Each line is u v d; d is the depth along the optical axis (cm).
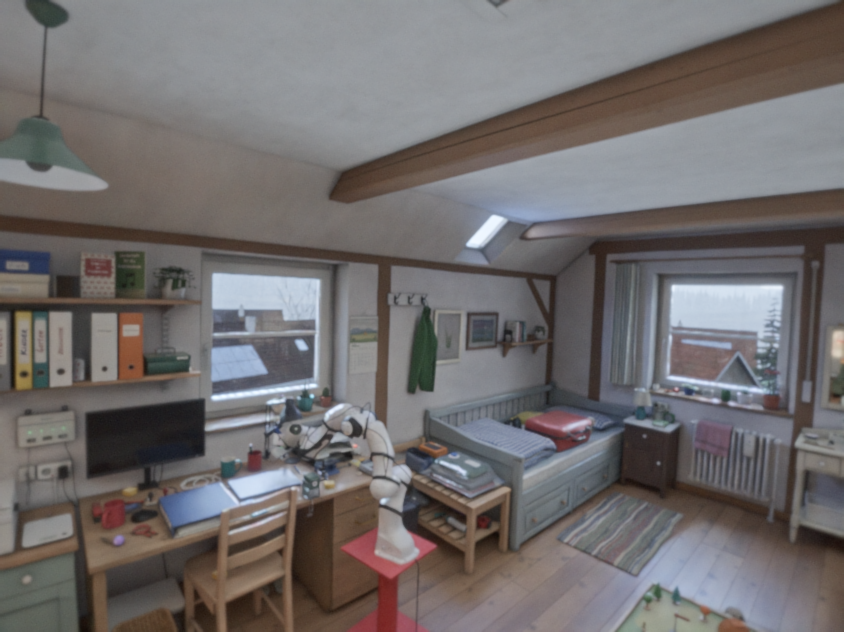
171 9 101.0
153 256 221.0
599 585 258.2
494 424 375.9
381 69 128.4
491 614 232.1
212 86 141.3
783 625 222.3
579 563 280.7
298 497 212.6
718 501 373.3
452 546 297.6
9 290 165.3
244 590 181.7
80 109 158.9
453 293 380.5
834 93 126.5
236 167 209.8
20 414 186.4
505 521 290.5
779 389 356.0
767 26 97.2
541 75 128.2
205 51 119.9
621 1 93.7
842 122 146.0
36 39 112.7
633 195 267.5
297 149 204.1
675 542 306.9
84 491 204.2
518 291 448.9
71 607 165.7
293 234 266.1
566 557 287.4
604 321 456.0
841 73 92.7
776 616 229.4
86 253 187.9
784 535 315.5
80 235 198.9
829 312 318.9
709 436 368.6
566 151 193.9
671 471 389.8
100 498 199.8
